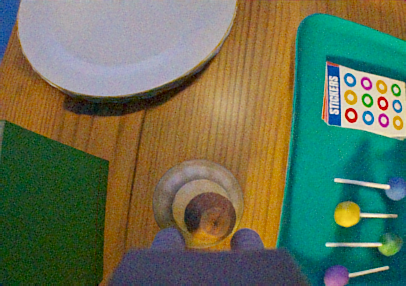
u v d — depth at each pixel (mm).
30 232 123
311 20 307
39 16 272
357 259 281
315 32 315
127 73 269
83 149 282
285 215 280
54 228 153
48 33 274
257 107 300
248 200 286
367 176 295
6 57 290
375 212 290
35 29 268
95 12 285
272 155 294
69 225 178
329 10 325
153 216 278
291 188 286
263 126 298
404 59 322
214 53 284
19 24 263
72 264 181
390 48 321
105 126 287
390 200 293
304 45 311
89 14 285
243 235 152
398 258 284
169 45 284
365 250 283
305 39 312
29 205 123
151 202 279
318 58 310
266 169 291
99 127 286
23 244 115
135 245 272
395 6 338
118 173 281
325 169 293
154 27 287
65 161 170
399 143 304
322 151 295
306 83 305
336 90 300
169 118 292
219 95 299
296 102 296
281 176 291
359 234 285
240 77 303
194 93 298
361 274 279
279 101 303
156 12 289
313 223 284
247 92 302
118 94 259
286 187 272
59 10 283
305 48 311
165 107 294
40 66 259
